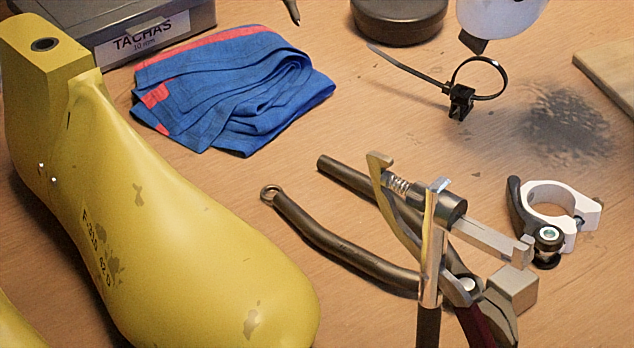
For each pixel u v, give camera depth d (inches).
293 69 30.33
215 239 21.68
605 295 24.42
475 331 19.96
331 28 33.42
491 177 27.85
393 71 31.66
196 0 31.79
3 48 24.39
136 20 30.44
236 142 28.02
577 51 33.11
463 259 25.23
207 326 20.22
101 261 21.93
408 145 28.78
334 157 28.16
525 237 18.36
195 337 20.23
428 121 29.72
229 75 29.86
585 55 32.28
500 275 23.67
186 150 27.98
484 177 27.83
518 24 26.39
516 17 26.10
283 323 20.41
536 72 32.03
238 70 30.10
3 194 25.89
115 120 22.38
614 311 24.00
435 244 19.42
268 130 28.22
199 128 28.49
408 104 30.33
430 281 19.97
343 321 23.32
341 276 24.50
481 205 26.90
